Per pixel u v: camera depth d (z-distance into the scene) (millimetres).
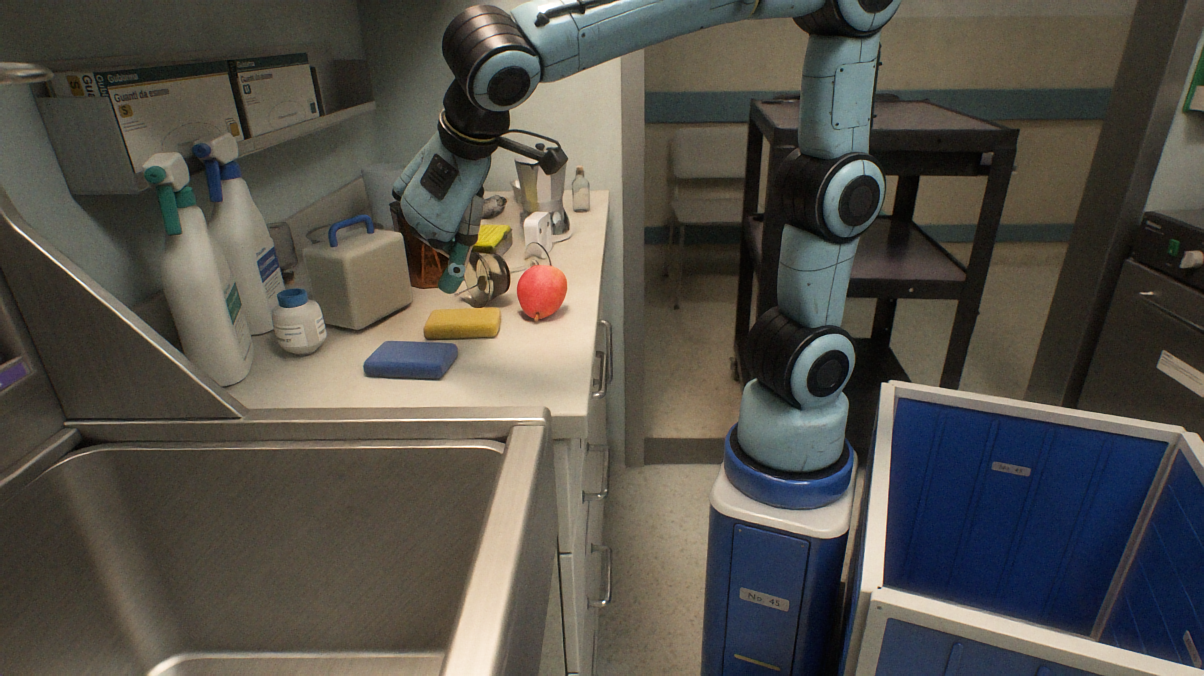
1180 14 1573
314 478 663
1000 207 1627
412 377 812
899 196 2288
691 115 3427
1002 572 1300
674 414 2417
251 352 850
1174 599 1020
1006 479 1220
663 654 1500
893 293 1748
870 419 2017
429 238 749
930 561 1349
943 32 3274
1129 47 1734
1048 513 1217
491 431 661
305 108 1164
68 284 601
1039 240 3715
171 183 711
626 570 1731
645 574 1718
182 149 843
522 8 637
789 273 912
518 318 976
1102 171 1838
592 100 1659
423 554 692
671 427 2339
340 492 668
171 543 689
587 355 865
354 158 1546
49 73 405
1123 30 3267
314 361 858
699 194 3626
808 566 985
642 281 1859
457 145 686
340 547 689
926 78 3366
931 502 1295
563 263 1198
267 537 686
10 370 509
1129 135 1737
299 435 663
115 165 744
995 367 2717
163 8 915
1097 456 1143
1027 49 3306
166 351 633
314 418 661
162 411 659
